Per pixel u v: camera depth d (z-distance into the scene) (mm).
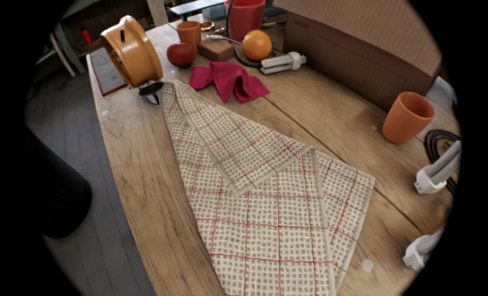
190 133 316
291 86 394
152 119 354
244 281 184
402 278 180
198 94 386
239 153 289
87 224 1045
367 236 215
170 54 414
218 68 379
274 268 198
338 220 227
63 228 944
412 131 255
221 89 388
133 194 263
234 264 194
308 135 313
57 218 881
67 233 981
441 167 198
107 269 897
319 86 391
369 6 246
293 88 390
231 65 394
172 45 410
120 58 266
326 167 273
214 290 191
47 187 809
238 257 200
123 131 339
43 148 840
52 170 857
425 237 173
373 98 346
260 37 405
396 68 284
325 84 394
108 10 2264
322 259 201
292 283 189
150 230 232
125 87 424
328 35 357
